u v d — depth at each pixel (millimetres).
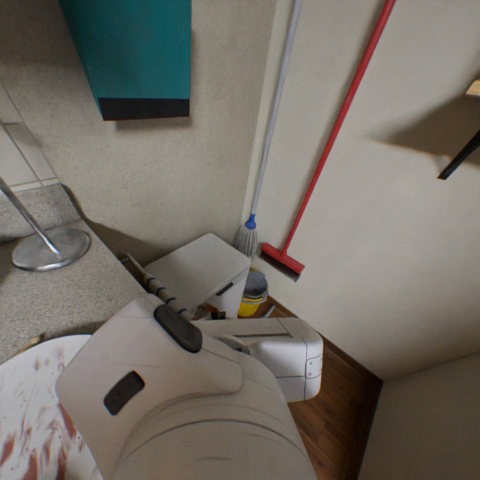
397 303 814
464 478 505
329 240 884
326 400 1054
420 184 589
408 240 680
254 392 85
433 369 826
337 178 736
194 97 584
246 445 61
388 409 902
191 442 61
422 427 698
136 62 392
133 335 86
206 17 495
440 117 503
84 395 87
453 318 703
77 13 304
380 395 1019
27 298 347
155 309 96
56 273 391
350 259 860
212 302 770
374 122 591
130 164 555
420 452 646
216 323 203
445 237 610
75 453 208
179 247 922
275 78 713
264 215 1075
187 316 459
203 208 894
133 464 62
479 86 330
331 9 539
